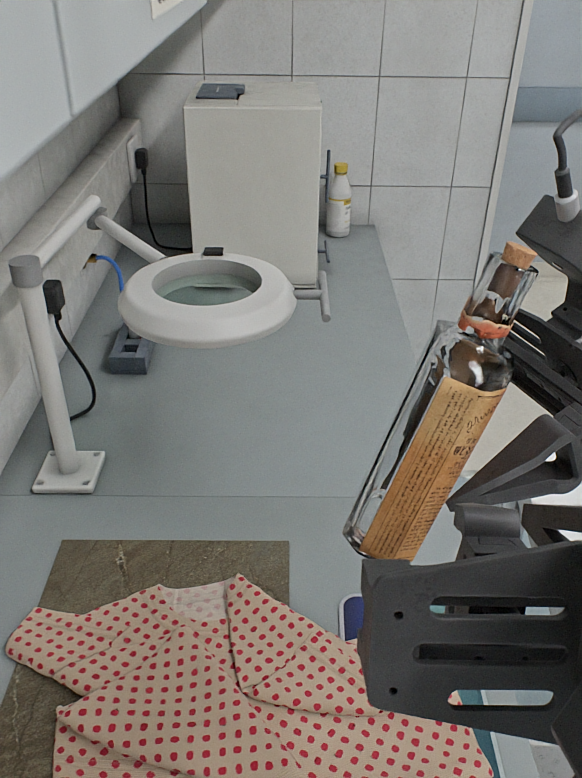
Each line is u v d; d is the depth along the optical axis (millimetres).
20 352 881
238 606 738
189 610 745
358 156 1654
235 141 1250
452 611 251
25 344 898
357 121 1609
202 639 713
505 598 210
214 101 1256
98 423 1032
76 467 920
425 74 1553
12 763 607
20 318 881
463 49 1525
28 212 1028
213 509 881
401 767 602
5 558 808
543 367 412
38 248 798
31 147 168
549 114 3156
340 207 1628
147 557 809
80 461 939
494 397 347
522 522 311
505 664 200
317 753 614
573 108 3142
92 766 603
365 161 1661
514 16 1489
